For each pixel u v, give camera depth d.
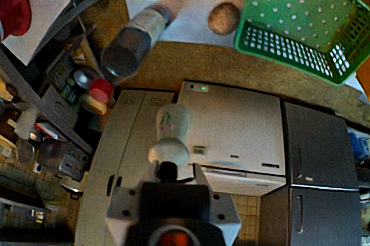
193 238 0.076
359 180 1.296
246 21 0.283
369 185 1.234
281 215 1.168
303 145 1.240
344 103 1.379
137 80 1.460
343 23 0.225
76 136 0.976
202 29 0.314
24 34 0.194
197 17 0.286
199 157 1.141
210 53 1.159
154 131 1.347
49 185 1.129
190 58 1.216
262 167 1.163
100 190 1.107
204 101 1.328
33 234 0.826
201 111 1.286
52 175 1.173
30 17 0.157
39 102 0.578
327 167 1.192
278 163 1.189
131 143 1.284
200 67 1.297
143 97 1.471
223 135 1.225
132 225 0.081
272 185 1.194
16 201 0.605
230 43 0.343
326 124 1.366
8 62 0.295
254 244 1.532
